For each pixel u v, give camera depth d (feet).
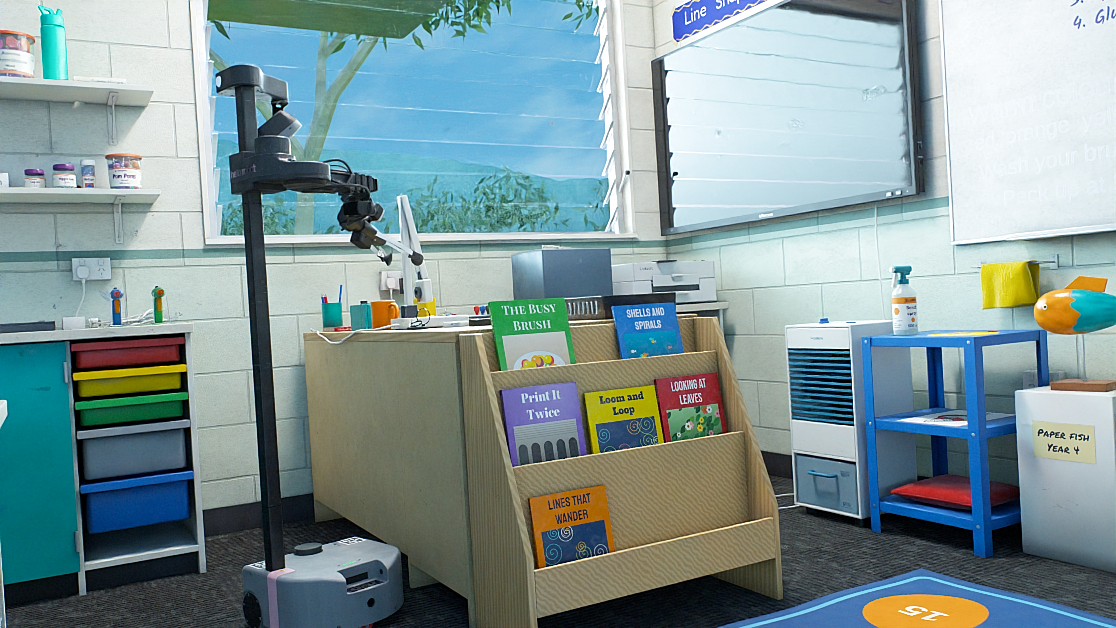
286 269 11.432
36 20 10.106
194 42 10.906
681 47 13.386
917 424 8.813
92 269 10.244
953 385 9.970
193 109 10.913
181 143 10.839
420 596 8.089
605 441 7.216
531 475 6.652
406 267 9.087
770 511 7.451
